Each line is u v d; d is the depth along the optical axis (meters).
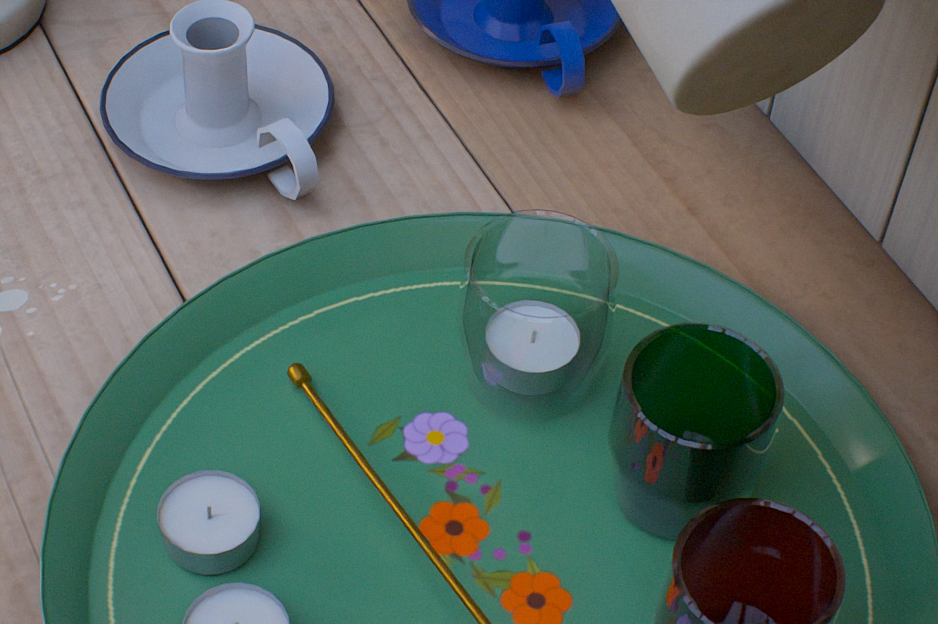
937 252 0.719
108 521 0.648
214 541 0.627
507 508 0.659
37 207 0.755
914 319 0.732
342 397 0.691
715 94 0.552
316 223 0.755
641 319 0.724
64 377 0.694
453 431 0.682
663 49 0.533
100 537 0.643
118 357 0.702
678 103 0.548
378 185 0.772
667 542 0.652
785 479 0.673
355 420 0.684
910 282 0.746
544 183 0.777
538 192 0.773
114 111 0.778
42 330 0.710
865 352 0.719
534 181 0.777
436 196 0.769
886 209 0.744
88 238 0.744
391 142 0.790
